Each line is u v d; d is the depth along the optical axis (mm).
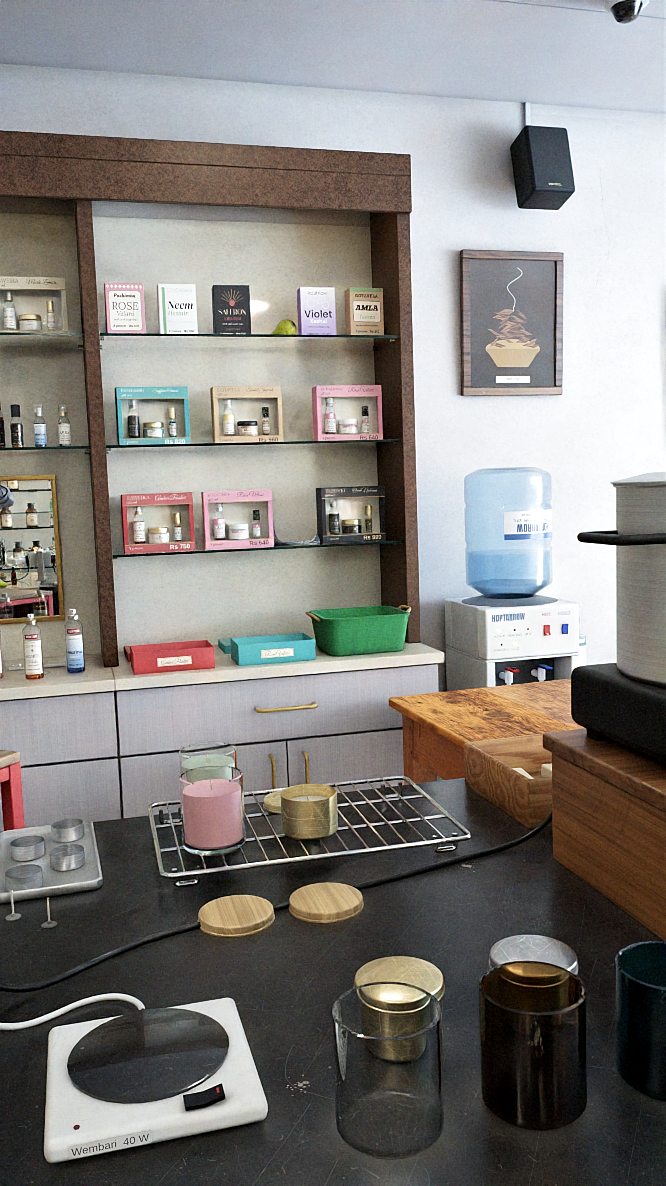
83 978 832
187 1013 726
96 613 2909
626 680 941
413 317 3097
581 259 3231
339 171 2702
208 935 905
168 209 2869
